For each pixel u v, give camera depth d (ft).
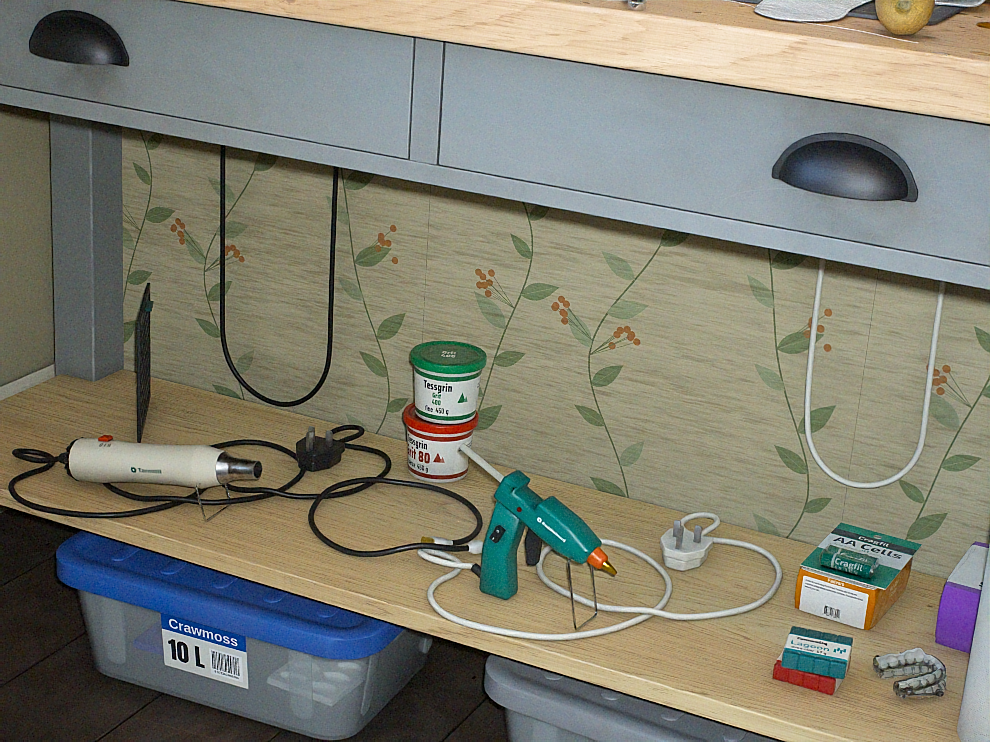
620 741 5.294
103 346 7.069
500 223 6.572
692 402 6.434
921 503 6.156
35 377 7.475
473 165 4.480
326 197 6.876
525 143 4.398
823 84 3.877
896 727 4.988
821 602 5.562
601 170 4.328
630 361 6.497
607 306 6.475
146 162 7.211
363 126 4.589
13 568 6.946
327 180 6.852
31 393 6.905
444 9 4.230
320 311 7.042
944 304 5.919
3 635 6.454
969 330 5.906
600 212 4.361
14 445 6.425
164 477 5.965
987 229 3.955
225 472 5.893
